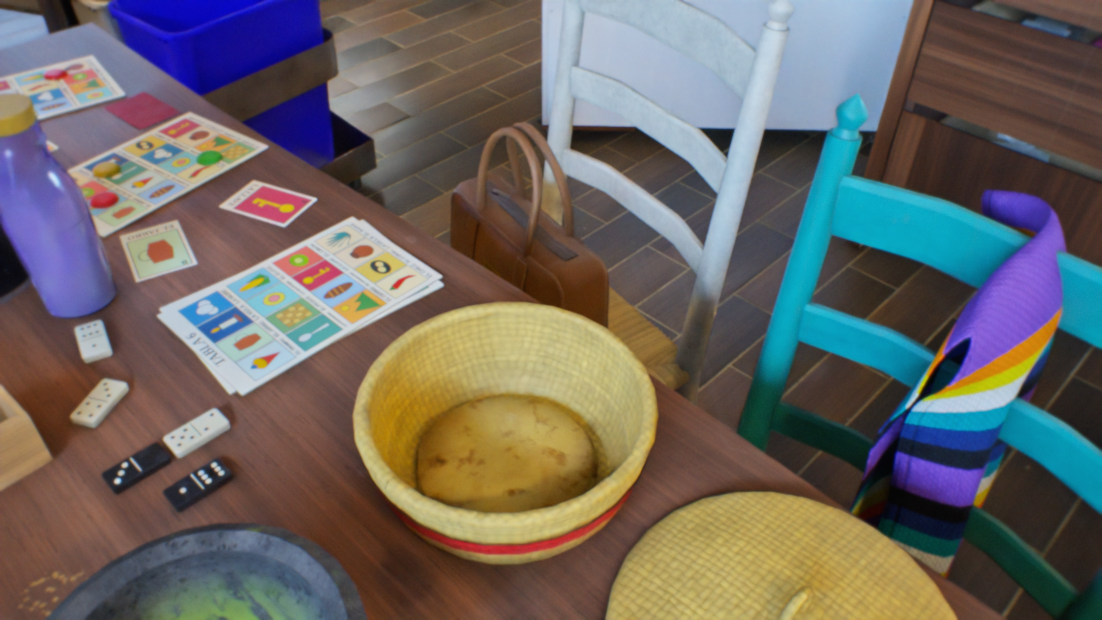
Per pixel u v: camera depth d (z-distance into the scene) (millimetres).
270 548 527
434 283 885
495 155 2535
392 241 941
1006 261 684
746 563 611
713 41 1060
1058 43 1664
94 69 1240
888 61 2393
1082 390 1840
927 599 605
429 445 709
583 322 717
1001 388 713
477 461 697
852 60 2394
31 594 621
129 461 702
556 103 1316
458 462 696
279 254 917
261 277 887
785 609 557
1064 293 709
